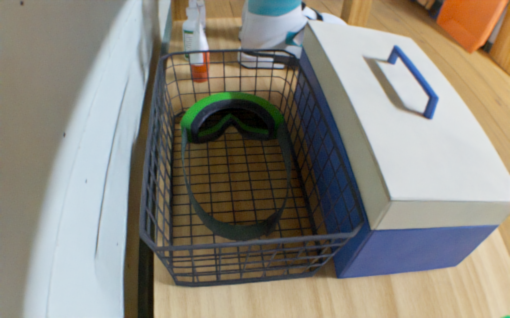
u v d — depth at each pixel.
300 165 0.499
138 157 0.583
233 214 0.441
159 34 0.871
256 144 0.520
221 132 0.499
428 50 1.251
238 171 0.488
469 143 0.311
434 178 0.276
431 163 0.287
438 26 1.523
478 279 0.398
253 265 0.409
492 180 0.282
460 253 0.370
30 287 0.183
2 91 0.148
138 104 0.584
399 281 0.399
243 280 0.391
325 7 1.404
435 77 0.388
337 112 0.373
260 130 0.511
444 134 0.314
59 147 0.242
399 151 0.292
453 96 0.365
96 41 0.318
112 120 0.406
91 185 0.323
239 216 0.446
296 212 0.447
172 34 0.738
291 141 0.508
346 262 0.367
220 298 0.385
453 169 0.285
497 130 0.949
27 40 0.167
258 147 0.517
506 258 0.418
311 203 0.461
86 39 0.285
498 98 1.101
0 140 0.152
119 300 0.395
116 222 0.415
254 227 0.395
